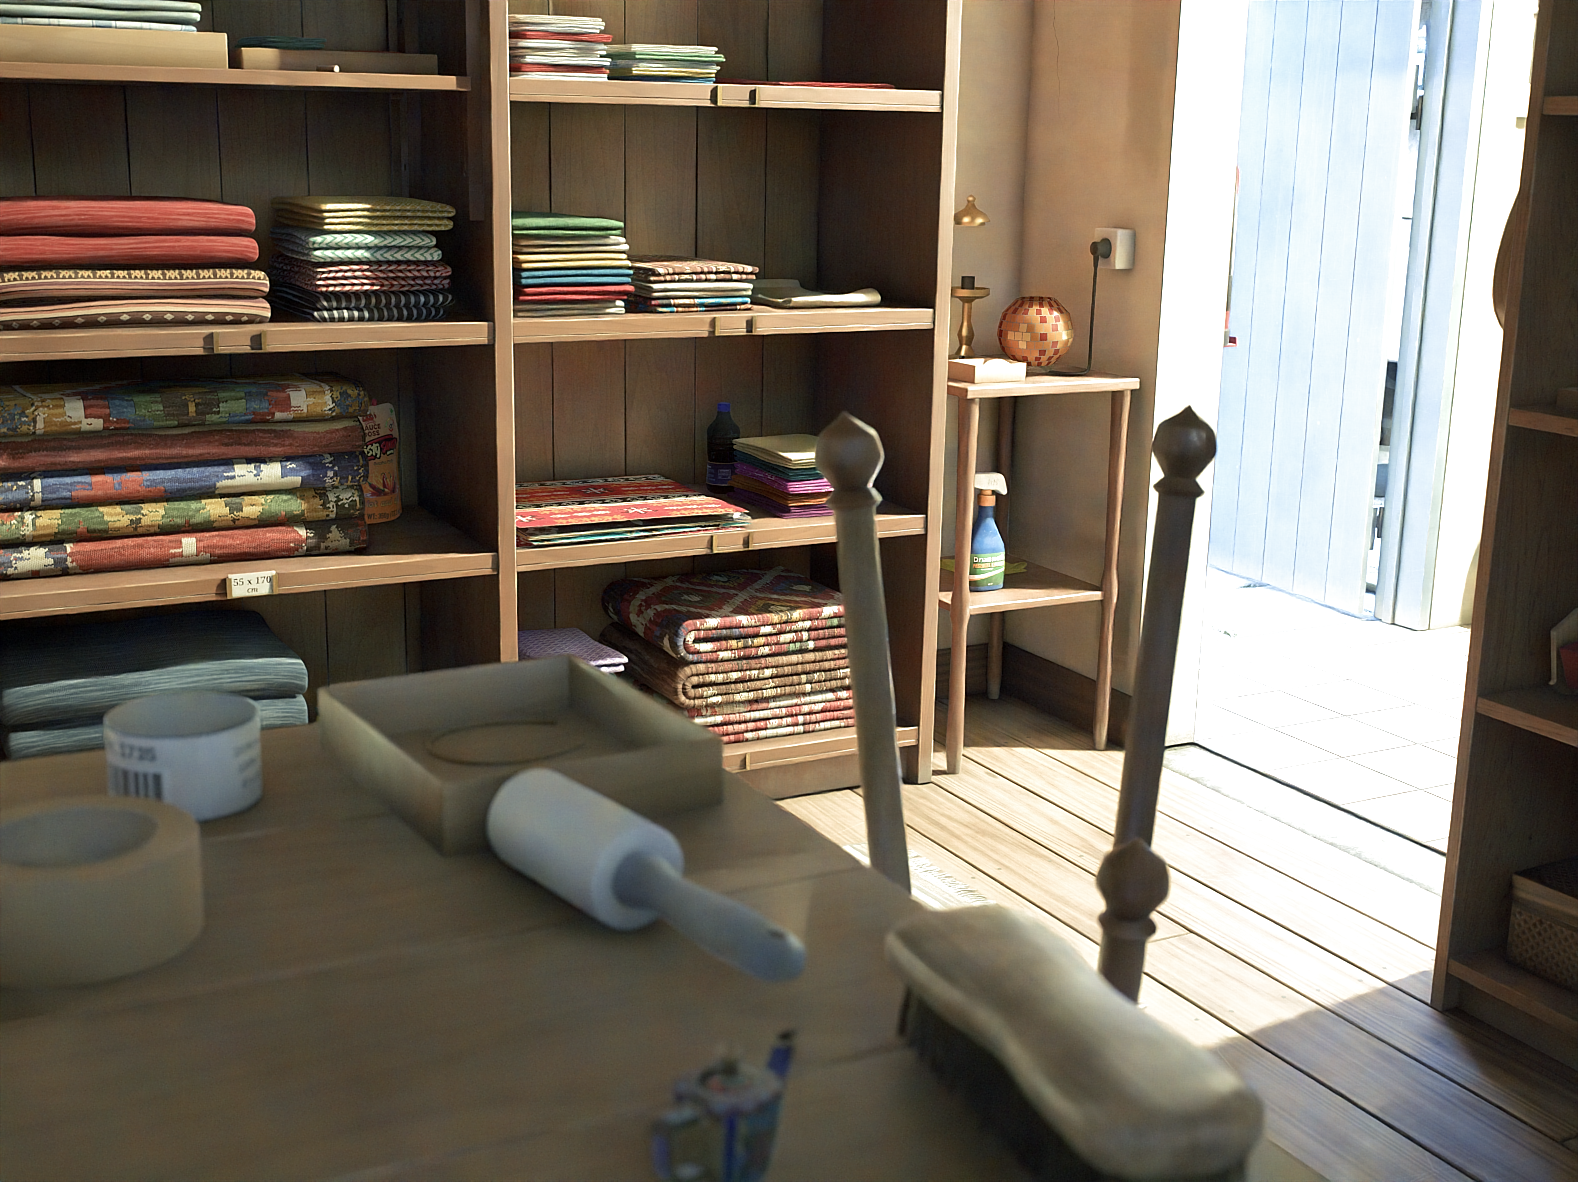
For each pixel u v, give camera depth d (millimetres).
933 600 3367
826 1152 710
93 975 834
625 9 3307
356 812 1049
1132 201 3490
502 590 2978
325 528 2913
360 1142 710
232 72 2634
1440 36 4344
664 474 3540
